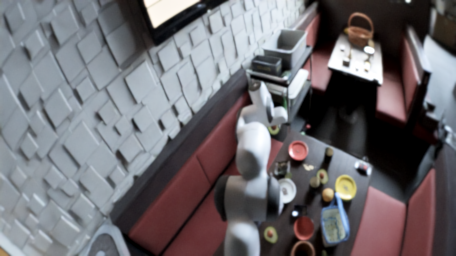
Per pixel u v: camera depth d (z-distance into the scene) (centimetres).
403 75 150.5
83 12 63.4
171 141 124.1
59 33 56.4
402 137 138.4
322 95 207.5
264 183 48.3
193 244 134.0
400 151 146.6
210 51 138.3
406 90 133.4
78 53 68.5
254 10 166.1
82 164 82.6
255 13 165.9
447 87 153.8
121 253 79.5
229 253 44.3
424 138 112.1
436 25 216.1
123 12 81.0
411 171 132.2
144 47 98.5
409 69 126.0
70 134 74.3
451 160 40.3
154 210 113.3
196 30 121.7
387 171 149.7
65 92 68.4
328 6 247.9
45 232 65.6
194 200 142.2
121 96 94.9
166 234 126.5
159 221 118.1
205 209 152.0
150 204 113.2
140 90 102.5
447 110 134.5
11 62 38.1
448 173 39.0
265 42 174.3
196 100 142.4
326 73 219.4
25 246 51.2
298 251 84.8
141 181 108.1
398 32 171.0
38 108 57.1
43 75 55.5
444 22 181.5
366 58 169.1
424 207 55.2
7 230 40.3
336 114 229.0
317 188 98.1
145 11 82.0
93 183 90.4
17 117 46.6
